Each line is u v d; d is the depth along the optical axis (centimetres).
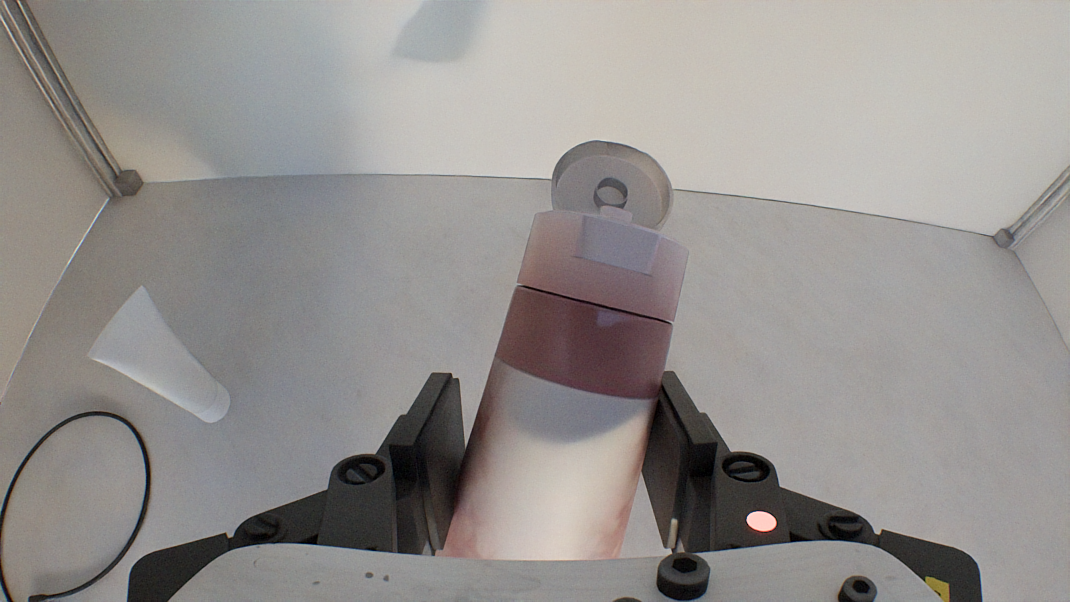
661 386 11.3
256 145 49.7
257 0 34.9
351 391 39.2
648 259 9.6
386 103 46.8
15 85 30.3
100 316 39.6
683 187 58.2
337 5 36.8
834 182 56.3
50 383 34.0
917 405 42.9
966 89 41.2
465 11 38.7
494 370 10.7
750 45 41.1
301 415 37.3
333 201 52.1
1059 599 28.4
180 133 46.4
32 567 23.6
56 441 30.9
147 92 40.7
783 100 46.3
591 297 9.4
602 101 47.6
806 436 40.3
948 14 34.0
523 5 38.4
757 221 56.8
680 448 8.7
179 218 48.7
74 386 34.5
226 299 43.0
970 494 36.7
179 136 46.8
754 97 46.3
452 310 45.1
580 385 9.4
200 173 52.2
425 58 42.6
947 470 38.4
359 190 53.4
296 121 47.5
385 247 48.8
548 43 41.9
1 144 30.1
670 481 9.3
